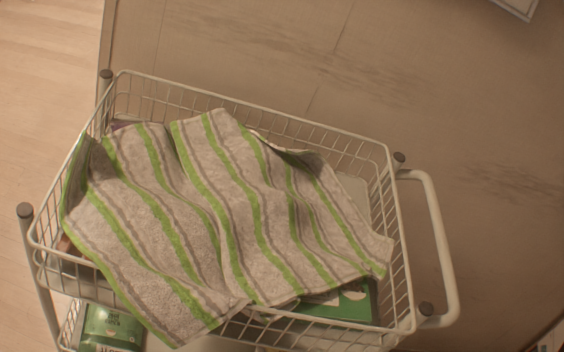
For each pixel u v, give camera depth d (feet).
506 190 2.692
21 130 5.054
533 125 2.333
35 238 1.411
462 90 2.236
